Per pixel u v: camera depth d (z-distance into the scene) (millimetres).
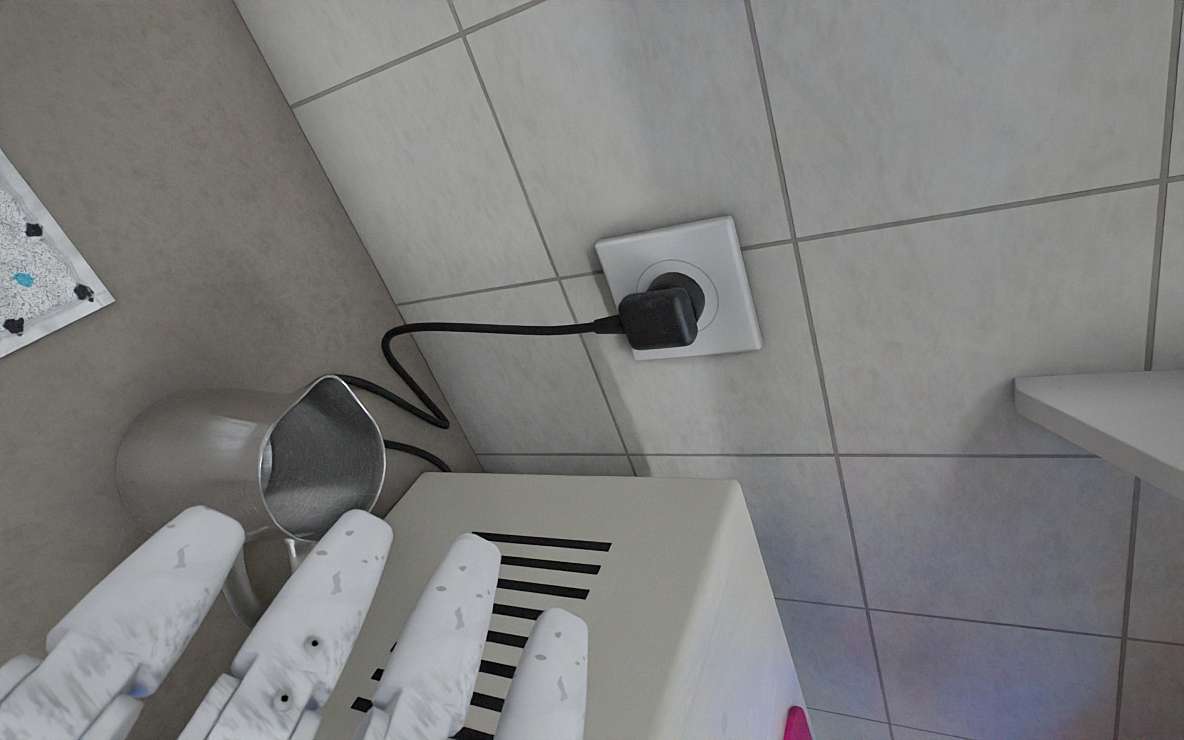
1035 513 379
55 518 304
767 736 381
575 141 360
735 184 339
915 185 305
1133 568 375
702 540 335
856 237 330
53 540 302
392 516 452
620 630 305
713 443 447
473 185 404
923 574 440
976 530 403
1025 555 399
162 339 349
